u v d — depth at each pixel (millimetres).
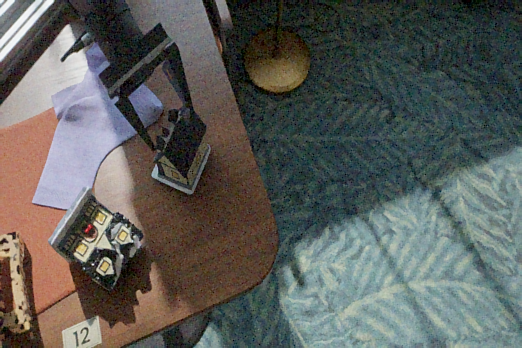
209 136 656
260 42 1689
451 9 1835
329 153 1519
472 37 1771
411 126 1578
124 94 494
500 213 1443
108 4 461
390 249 1377
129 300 550
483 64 1713
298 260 1353
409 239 1394
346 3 1830
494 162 1525
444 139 1559
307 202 1437
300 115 1582
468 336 1273
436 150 1538
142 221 595
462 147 1547
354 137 1550
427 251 1379
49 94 679
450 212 1438
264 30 1721
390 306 1302
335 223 1409
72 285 555
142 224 593
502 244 1397
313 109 1595
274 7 1806
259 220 601
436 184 1481
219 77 703
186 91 560
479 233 1410
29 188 610
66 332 531
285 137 1540
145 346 1215
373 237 1393
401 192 1464
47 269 562
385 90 1643
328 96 1622
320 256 1360
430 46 1743
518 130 1585
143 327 537
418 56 1719
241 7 1800
